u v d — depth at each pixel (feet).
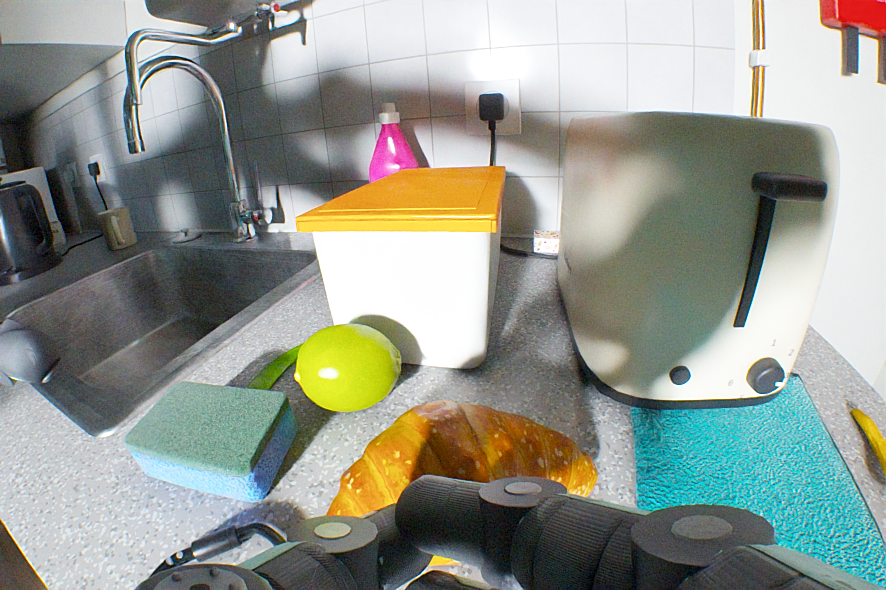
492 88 1.629
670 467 0.526
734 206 0.487
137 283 2.150
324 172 2.118
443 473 0.446
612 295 0.667
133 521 0.481
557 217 1.787
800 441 0.482
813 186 0.365
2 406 0.714
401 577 0.255
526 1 1.448
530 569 0.177
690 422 0.608
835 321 1.428
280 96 2.021
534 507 0.209
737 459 0.494
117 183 2.865
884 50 0.841
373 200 0.912
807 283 0.483
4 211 1.740
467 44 1.610
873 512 0.289
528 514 0.206
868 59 0.941
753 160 0.459
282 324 1.184
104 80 2.523
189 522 0.499
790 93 1.192
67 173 3.002
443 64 1.682
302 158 2.131
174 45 2.117
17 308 1.397
